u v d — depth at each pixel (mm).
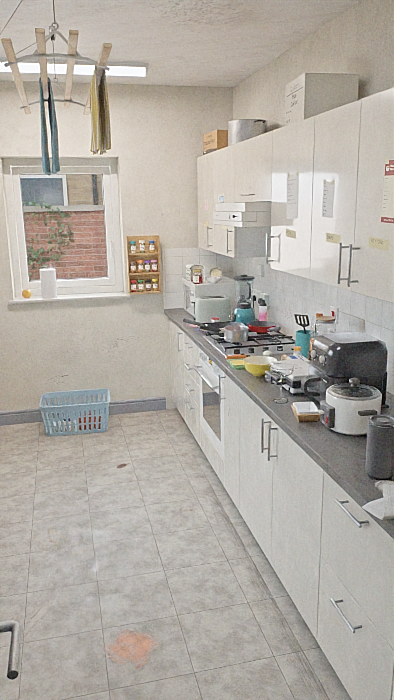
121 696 2115
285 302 3801
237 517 3309
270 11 2784
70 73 2458
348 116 2204
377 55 2547
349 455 1986
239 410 3027
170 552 2987
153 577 2788
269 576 2781
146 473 3873
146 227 4674
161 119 4502
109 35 3129
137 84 4400
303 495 2250
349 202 2245
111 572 2832
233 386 3101
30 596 2667
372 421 1782
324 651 2161
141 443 4364
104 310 4756
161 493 3601
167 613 2541
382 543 1685
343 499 1912
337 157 2313
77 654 2317
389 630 1683
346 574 1932
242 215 3085
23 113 4264
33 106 4268
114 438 4467
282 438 2430
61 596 2664
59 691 2141
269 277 4059
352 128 2181
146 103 4448
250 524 2981
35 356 4714
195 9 2737
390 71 2460
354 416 2101
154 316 4868
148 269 4690
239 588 2698
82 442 4401
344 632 1980
